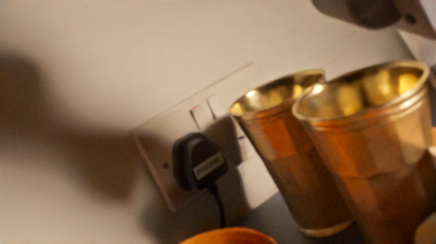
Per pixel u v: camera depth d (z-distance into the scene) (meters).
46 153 0.330
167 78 0.378
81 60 0.340
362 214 0.263
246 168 0.426
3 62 0.312
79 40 0.339
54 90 0.331
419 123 0.231
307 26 0.459
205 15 0.395
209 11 0.397
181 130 0.377
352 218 0.334
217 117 0.389
